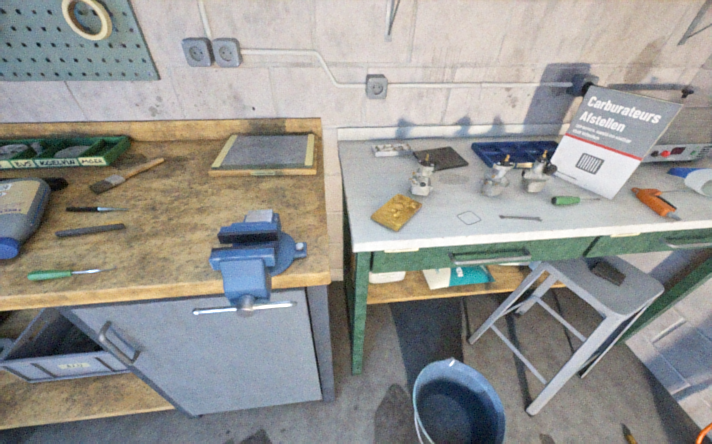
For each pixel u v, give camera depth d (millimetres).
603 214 775
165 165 882
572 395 1246
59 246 605
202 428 1120
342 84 967
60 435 1092
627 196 848
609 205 809
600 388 1271
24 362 979
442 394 1225
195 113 989
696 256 1142
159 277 548
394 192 833
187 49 824
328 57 925
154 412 1158
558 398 1235
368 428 1134
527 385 1273
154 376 827
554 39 970
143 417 1144
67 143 947
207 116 1000
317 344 858
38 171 836
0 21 759
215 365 827
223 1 803
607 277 913
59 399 1042
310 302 711
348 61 940
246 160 864
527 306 1471
